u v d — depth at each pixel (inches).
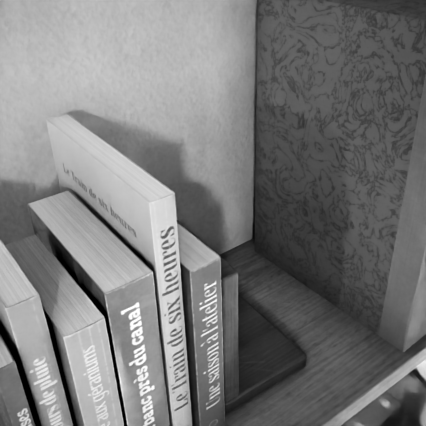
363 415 27.24
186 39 19.74
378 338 20.92
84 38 17.44
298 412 18.21
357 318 21.62
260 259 25.28
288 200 22.45
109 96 18.83
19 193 18.32
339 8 17.12
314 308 22.41
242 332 20.52
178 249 13.30
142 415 14.87
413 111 16.31
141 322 13.32
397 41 15.92
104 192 14.30
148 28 18.65
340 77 18.05
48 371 12.42
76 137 15.19
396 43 15.97
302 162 20.97
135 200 12.75
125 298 12.67
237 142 23.42
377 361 19.96
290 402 18.55
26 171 18.14
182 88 20.53
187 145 21.83
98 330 12.29
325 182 20.36
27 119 17.42
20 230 18.92
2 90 16.58
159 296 13.59
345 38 17.34
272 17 19.55
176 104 20.67
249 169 24.57
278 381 19.11
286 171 21.91
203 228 24.37
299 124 20.37
